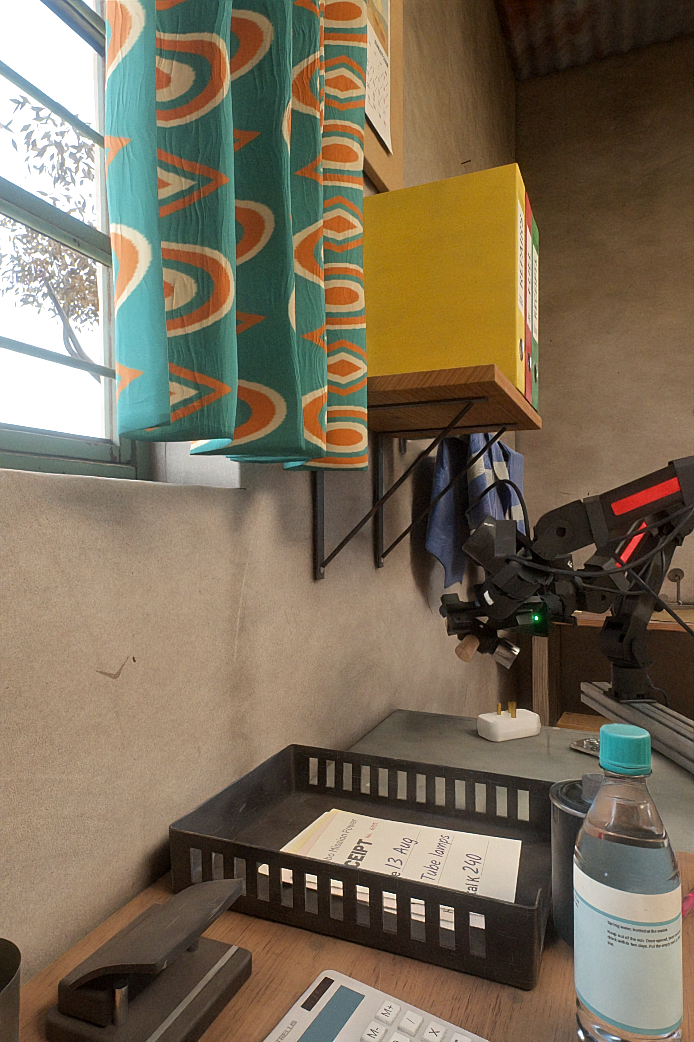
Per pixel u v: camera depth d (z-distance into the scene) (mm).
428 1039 438
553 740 1157
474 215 971
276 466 904
